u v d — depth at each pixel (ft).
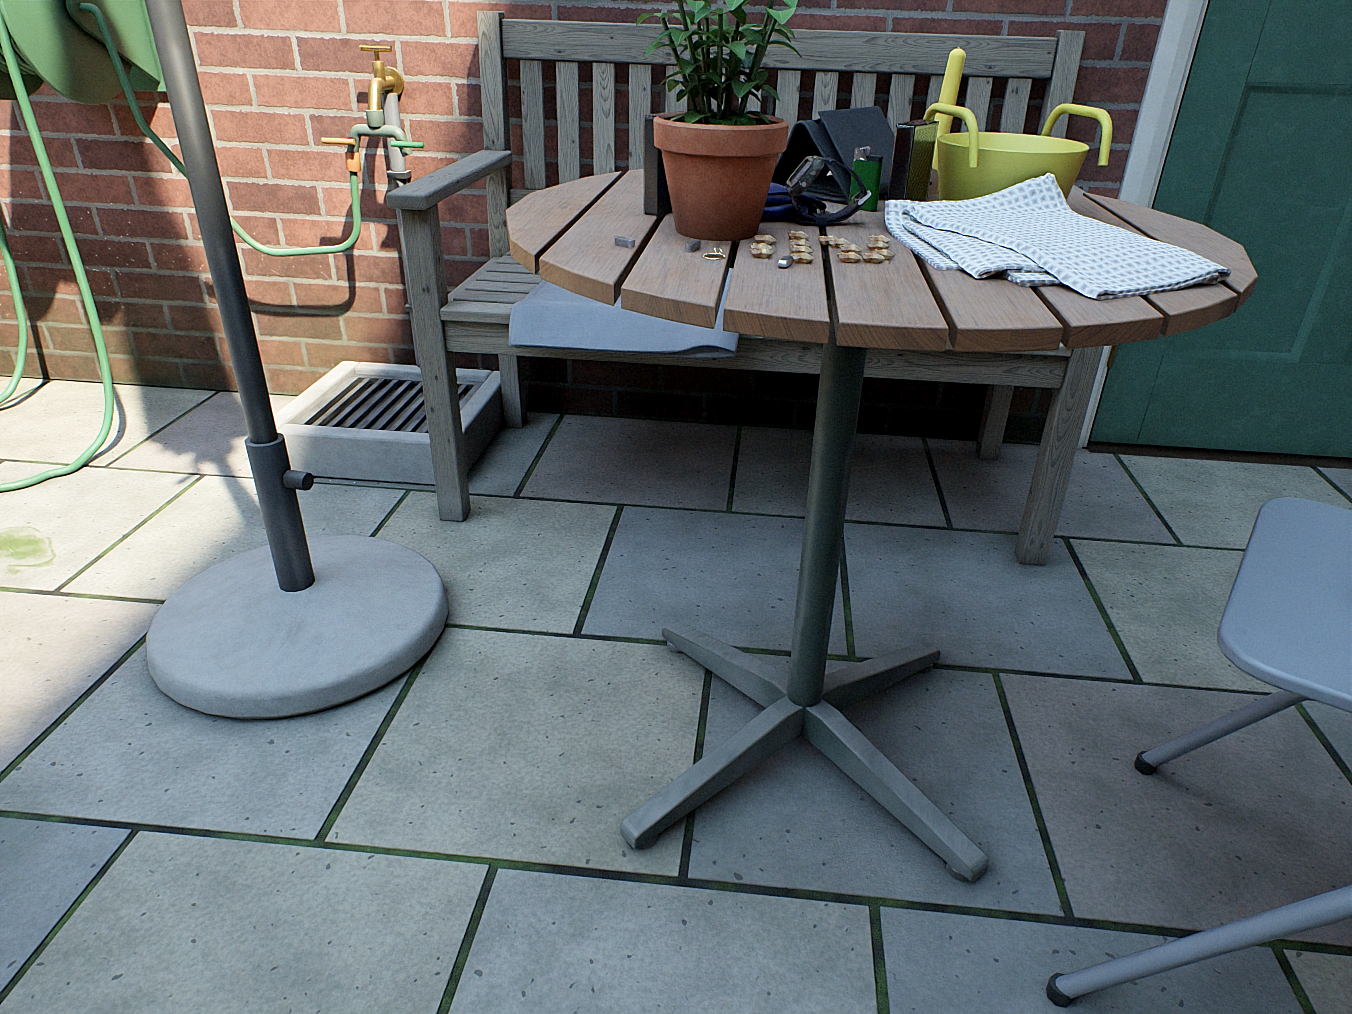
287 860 3.533
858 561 5.568
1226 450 7.134
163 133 6.652
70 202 6.976
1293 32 5.681
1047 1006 3.105
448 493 5.743
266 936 3.248
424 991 3.085
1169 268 2.356
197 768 3.935
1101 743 4.234
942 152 3.026
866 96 5.896
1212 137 6.006
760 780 3.967
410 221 4.915
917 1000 3.109
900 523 6.008
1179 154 6.074
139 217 6.981
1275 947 3.341
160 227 7.004
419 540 5.633
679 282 2.248
